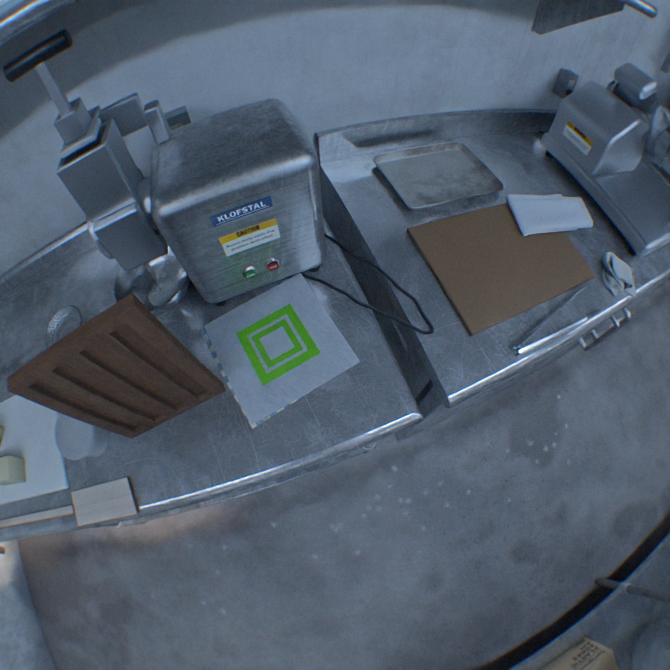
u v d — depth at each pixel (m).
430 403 0.768
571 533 1.211
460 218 0.813
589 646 0.711
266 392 0.638
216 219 0.493
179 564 1.181
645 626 0.741
